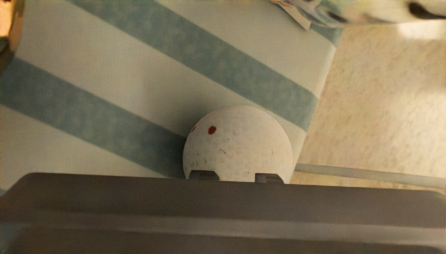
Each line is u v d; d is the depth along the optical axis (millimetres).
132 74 249
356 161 440
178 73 260
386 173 375
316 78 298
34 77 229
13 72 225
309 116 299
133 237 115
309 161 480
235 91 275
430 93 411
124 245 112
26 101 228
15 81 226
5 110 224
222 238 116
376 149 430
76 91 237
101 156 243
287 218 120
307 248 114
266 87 283
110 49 244
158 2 254
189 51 262
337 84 490
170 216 119
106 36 243
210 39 267
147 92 253
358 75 475
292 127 292
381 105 443
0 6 162
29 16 227
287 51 289
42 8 230
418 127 408
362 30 493
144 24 251
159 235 116
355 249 114
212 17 267
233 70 274
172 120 259
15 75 226
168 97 258
